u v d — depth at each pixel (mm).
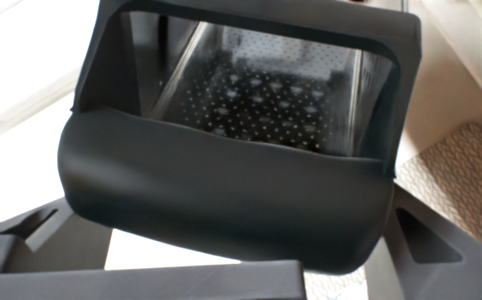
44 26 413
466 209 371
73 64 408
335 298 347
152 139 96
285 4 107
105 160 90
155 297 71
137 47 133
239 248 91
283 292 70
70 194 94
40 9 415
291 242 86
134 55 127
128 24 118
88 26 410
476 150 376
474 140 377
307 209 86
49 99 439
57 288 73
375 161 97
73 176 91
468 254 100
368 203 87
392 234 106
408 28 103
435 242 106
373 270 118
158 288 72
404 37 101
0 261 78
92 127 97
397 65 99
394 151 92
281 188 88
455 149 377
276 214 86
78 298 72
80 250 110
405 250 102
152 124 99
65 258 101
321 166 94
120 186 89
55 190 395
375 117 115
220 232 88
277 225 86
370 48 102
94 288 73
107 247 129
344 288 369
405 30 103
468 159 375
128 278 74
